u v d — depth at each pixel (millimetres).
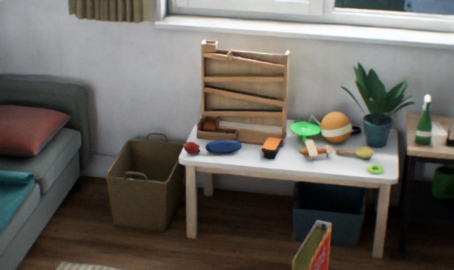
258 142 3907
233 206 4271
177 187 4161
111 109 4355
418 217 3803
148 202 3963
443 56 3893
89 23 4162
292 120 4158
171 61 4170
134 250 3906
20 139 3748
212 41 3859
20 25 4239
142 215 4010
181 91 4233
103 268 3755
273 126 4094
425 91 3987
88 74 4290
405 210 3788
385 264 3808
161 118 4323
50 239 3983
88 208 4245
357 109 4096
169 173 4323
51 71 4323
